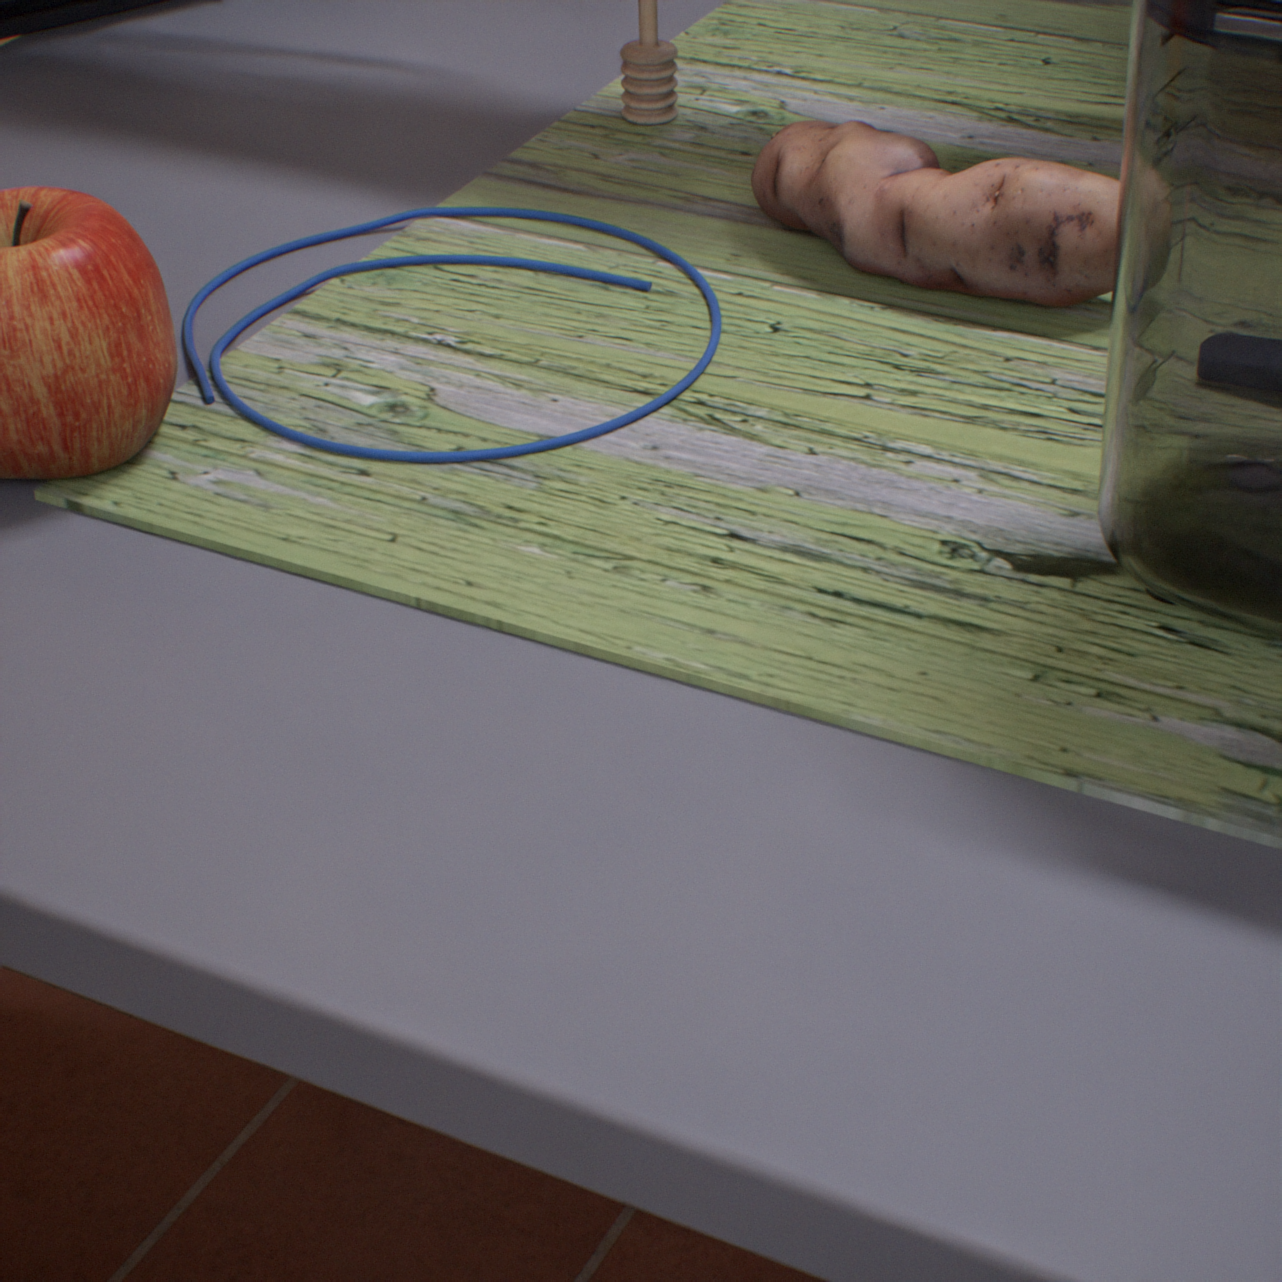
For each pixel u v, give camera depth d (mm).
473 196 791
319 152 833
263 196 803
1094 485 626
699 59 892
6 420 613
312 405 672
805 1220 433
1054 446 643
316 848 512
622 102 858
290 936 488
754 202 782
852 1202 426
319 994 474
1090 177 692
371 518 620
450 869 505
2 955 515
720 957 480
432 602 586
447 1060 460
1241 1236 417
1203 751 529
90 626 586
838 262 742
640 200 785
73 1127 1460
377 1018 468
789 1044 459
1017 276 696
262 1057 488
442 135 844
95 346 611
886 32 912
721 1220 445
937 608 579
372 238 772
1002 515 614
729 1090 449
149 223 786
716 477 634
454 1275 1356
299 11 955
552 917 492
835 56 891
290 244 764
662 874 502
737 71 881
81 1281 1359
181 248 769
